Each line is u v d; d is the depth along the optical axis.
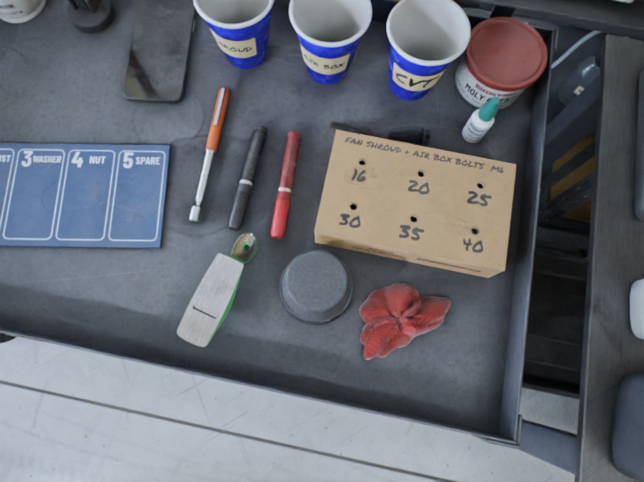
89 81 0.588
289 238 0.540
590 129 0.706
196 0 0.500
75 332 0.511
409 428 1.276
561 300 1.166
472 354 0.510
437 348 0.511
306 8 0.533
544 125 0.535
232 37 0.517
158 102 0.579
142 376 1.302
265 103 0.583
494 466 1.255
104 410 1.279
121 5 0.616
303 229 0.543
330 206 0.502
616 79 0.586
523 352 0.472
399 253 0.507
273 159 0.564
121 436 1.263
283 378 0.501
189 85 0.588
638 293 0.501
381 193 0.506
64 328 0.512
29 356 1.312
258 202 0.550
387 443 1.266
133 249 0.534
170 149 0.566
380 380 0.502
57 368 1.305
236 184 0.556
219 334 0.512
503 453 1.263
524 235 0.526
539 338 1.142
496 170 0.514
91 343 0.508
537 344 1.138
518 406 0.459
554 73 0.964
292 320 0.517
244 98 0.584
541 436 0.601
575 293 1.169
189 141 0.569
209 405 1.285
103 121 0.574
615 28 0.666
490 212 0.502
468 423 0.492
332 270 0.478
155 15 0.602
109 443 1.258
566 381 1.117
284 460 1.253
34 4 0.598
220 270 0.488
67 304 0.518
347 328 0.515
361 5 0.519
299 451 1.259
